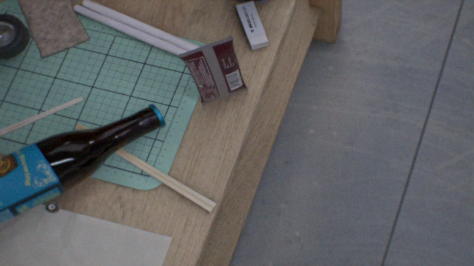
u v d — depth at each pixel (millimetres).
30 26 1053
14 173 905
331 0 1759
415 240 1801
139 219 961
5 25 1020
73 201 975
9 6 1072
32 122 1010
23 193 907
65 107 1012
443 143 1873
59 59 1039
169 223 956
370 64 1956
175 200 966
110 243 953
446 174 1847
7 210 908
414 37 1971
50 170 914
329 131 1905
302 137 1905
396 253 1794
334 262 1798
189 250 943
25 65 1040
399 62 1951
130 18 1038
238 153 982
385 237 1808
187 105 1003
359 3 2015
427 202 1828
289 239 1824
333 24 1873
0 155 1003
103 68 1030
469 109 1896
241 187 1681
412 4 2002
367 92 1931
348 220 1828
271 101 1742
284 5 1044
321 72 1959
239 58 1023
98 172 982
